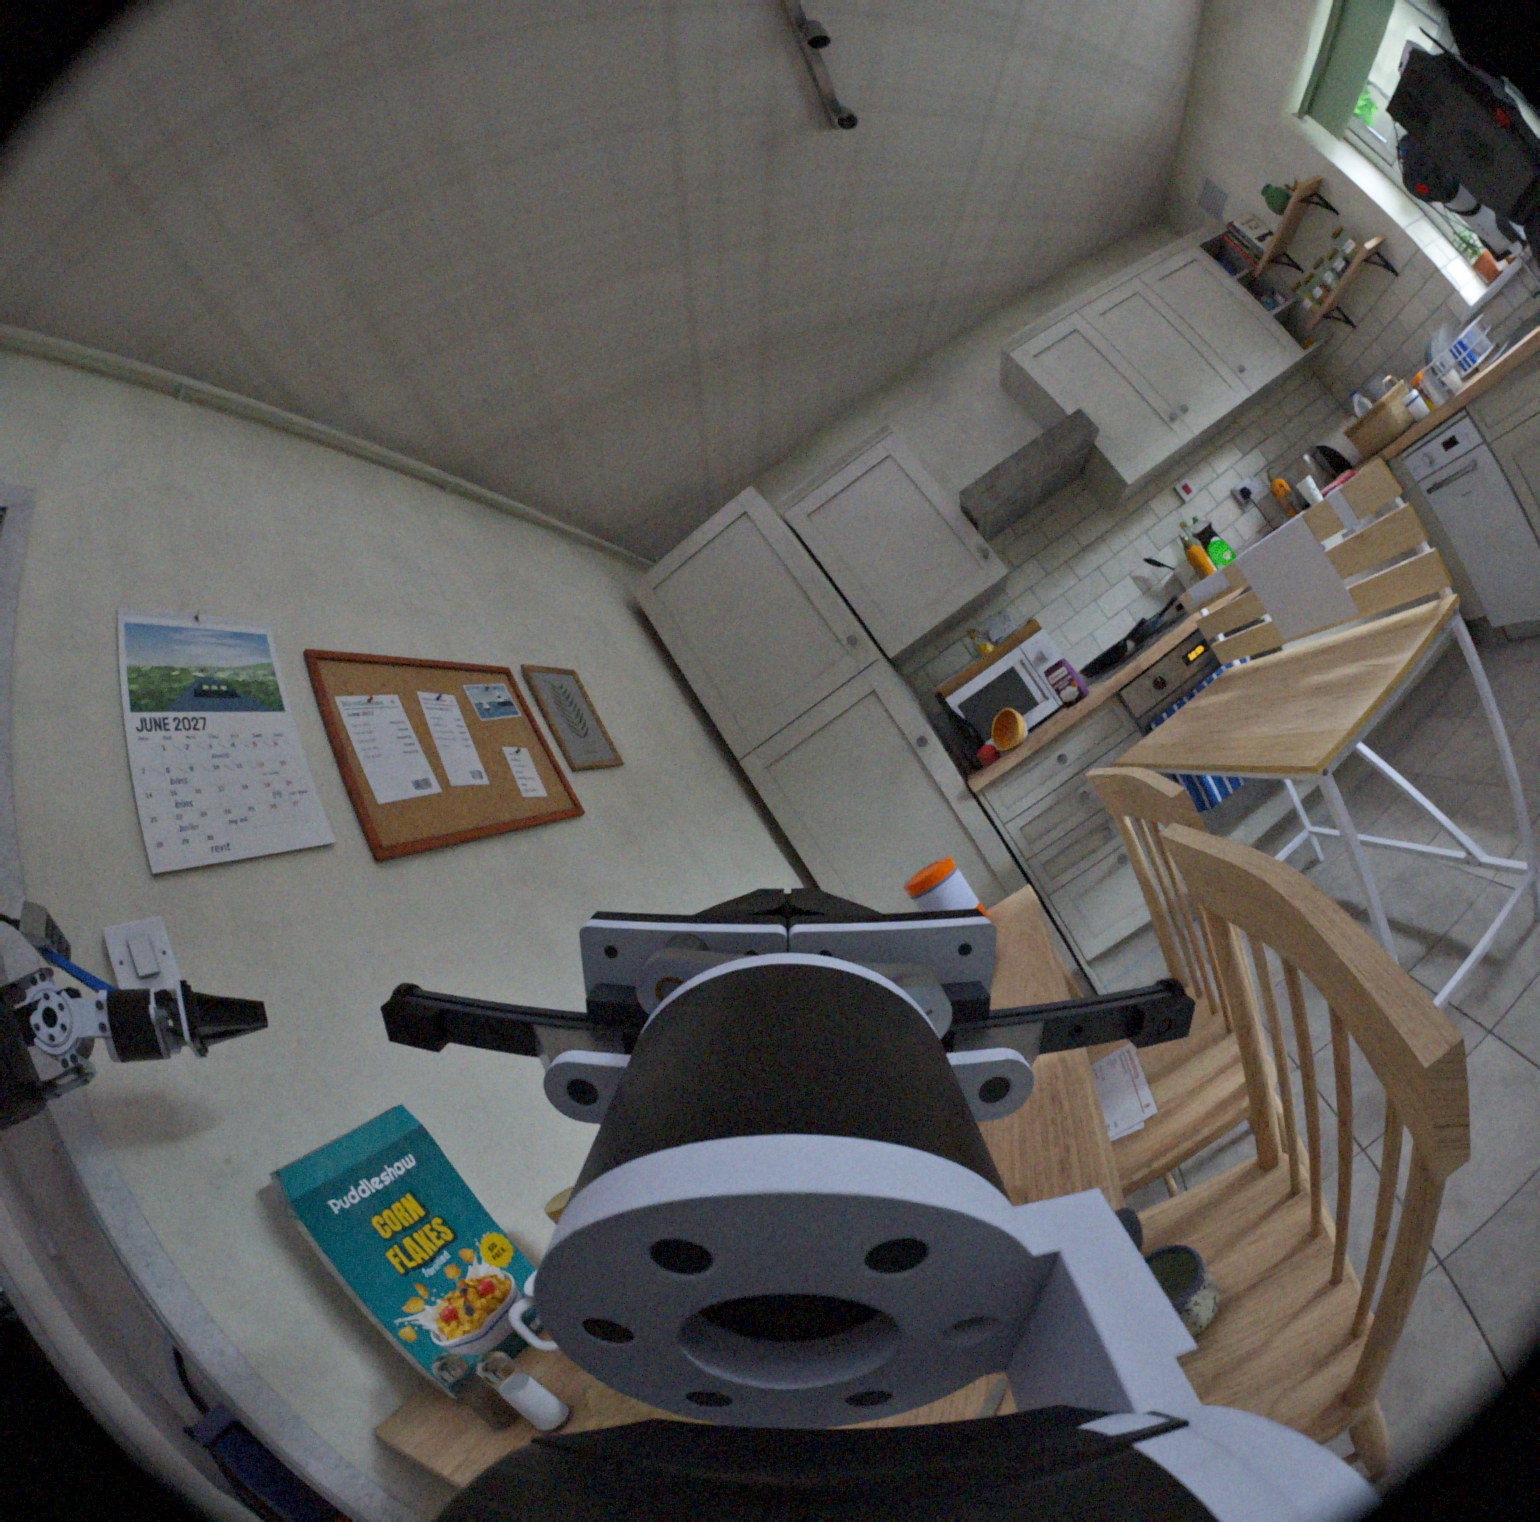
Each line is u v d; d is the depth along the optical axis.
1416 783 1.205
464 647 1.266
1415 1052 0.105
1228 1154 0.792
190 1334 0.142
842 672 2.023
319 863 0.676
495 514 1.763
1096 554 2.287
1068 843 1.824
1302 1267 0.244
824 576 2.261
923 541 2.200
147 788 0.465
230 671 0.667
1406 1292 0.083
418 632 1.147
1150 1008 0.104
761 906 0.169
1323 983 0.233
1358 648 0.798
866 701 2.008
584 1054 0.094
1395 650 0.650
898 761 1.980
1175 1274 0.328
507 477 1.783
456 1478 0.155
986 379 2.394
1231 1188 0.406
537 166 0.877
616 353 1.583
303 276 0.756
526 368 1.433
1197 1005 0.771
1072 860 1.827
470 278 1.060
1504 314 0.570
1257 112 0.929
